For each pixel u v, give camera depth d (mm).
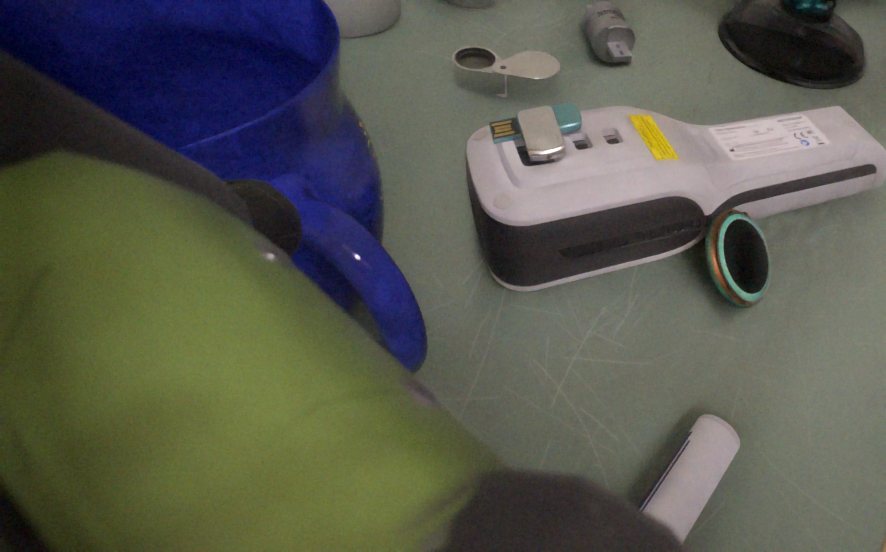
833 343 264
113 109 194
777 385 244
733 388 240
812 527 207
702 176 254
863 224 325
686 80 397
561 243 236
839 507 213
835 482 220
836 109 319
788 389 244
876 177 315
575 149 240
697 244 293
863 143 299
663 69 402
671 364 243
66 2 172
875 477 224
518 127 241
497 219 221
